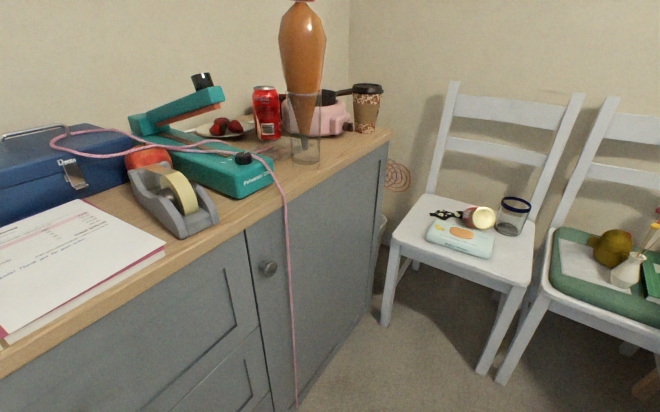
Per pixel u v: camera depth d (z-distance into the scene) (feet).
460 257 2.999
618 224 3.477
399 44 3.971
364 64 4.345
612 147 3.224
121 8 2.050
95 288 1.031
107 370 1.157
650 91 2.900
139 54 2.218
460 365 3.596
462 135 4.011
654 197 3.205
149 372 1.324
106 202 1.571
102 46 2.026
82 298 1.006
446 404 3.222
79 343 1.025
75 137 1.660
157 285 1.210
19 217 1.389
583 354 3.748
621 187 3.322
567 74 3.179
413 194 4.788
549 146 3.530
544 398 3.293
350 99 4.702
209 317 1.533
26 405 0.962
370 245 3.255
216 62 2.740
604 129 3.015
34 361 0.930
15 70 1.730
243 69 3.001
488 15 3.336
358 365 3.573
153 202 1.357
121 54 2.127
